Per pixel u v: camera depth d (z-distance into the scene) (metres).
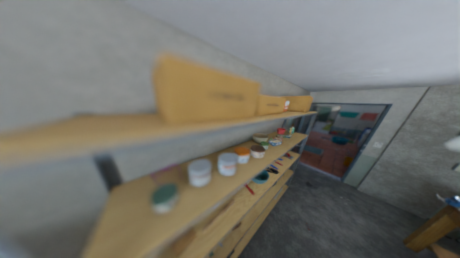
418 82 1.055
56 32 0.262
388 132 1.460
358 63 0.670
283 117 0.555
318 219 1.257
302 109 0.968
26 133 0.151
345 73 0.873
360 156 1.697
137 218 0.318
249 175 0.531
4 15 0.221
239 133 0.915
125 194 0.397
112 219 0.313
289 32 0.414
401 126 1.358
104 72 0.330
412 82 1.064
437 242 1.082
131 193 0.402
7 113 0.254
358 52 0.540
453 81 0.972
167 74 0.188
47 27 0.253
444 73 0.782
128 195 0.393
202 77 0.234
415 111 1.255
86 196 0.393
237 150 0.655
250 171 0.563
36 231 0.340
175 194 0.354
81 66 0.300
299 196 1.566
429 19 0.329
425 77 0.891
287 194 1.593
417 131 1.264
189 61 0.206
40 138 0.135
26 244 0.335
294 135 1.290
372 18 0.334
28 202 0.313
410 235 1.036
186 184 0.457
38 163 0.111
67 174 0.346
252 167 0.600
